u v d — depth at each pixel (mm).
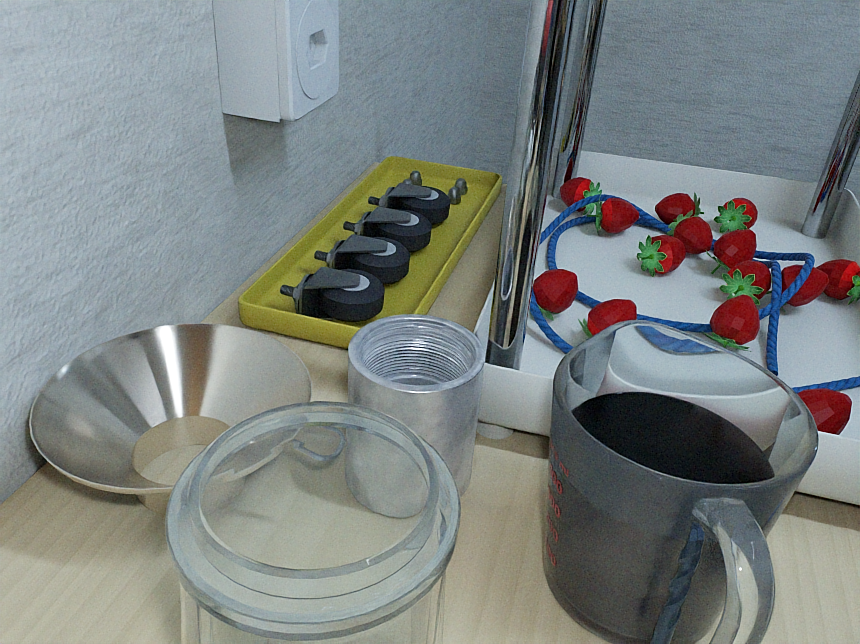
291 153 674
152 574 381
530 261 418
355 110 800
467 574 391
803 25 1178
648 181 765
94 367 434
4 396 405
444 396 381
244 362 456
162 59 473
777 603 389
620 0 1233
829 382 511
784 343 561
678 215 671
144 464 441
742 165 1303
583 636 365
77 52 404
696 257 673
